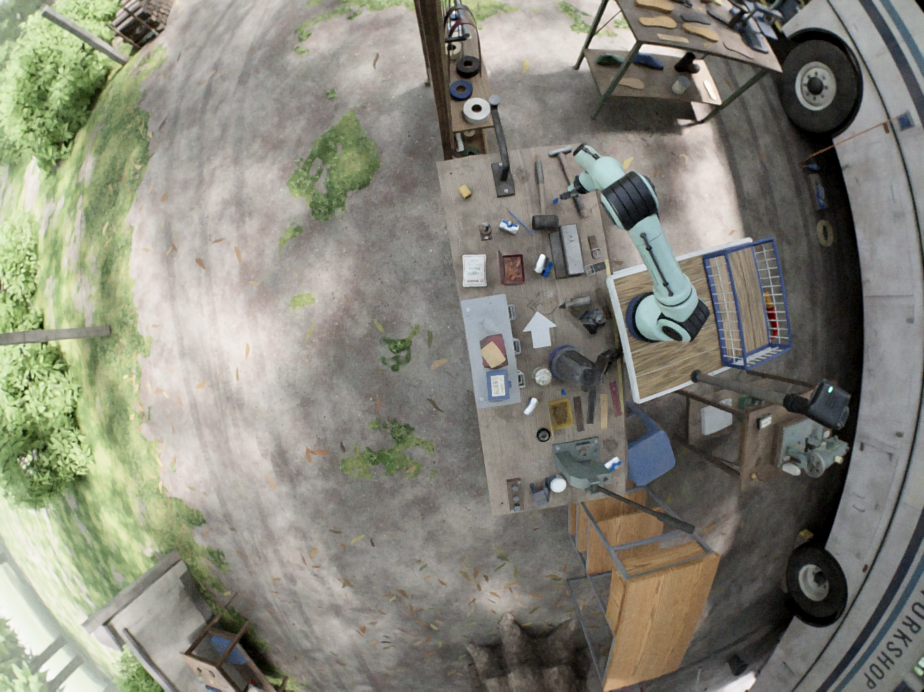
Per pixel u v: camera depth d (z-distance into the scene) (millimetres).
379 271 1937
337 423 2078
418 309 1946
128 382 2228
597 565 1558
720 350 908
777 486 1878
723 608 2054
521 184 1044
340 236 1929
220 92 1854
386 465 2086
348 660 2415
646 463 1495
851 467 1355
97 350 2245
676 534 1235
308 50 1772
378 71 1769
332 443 2099
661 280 618
